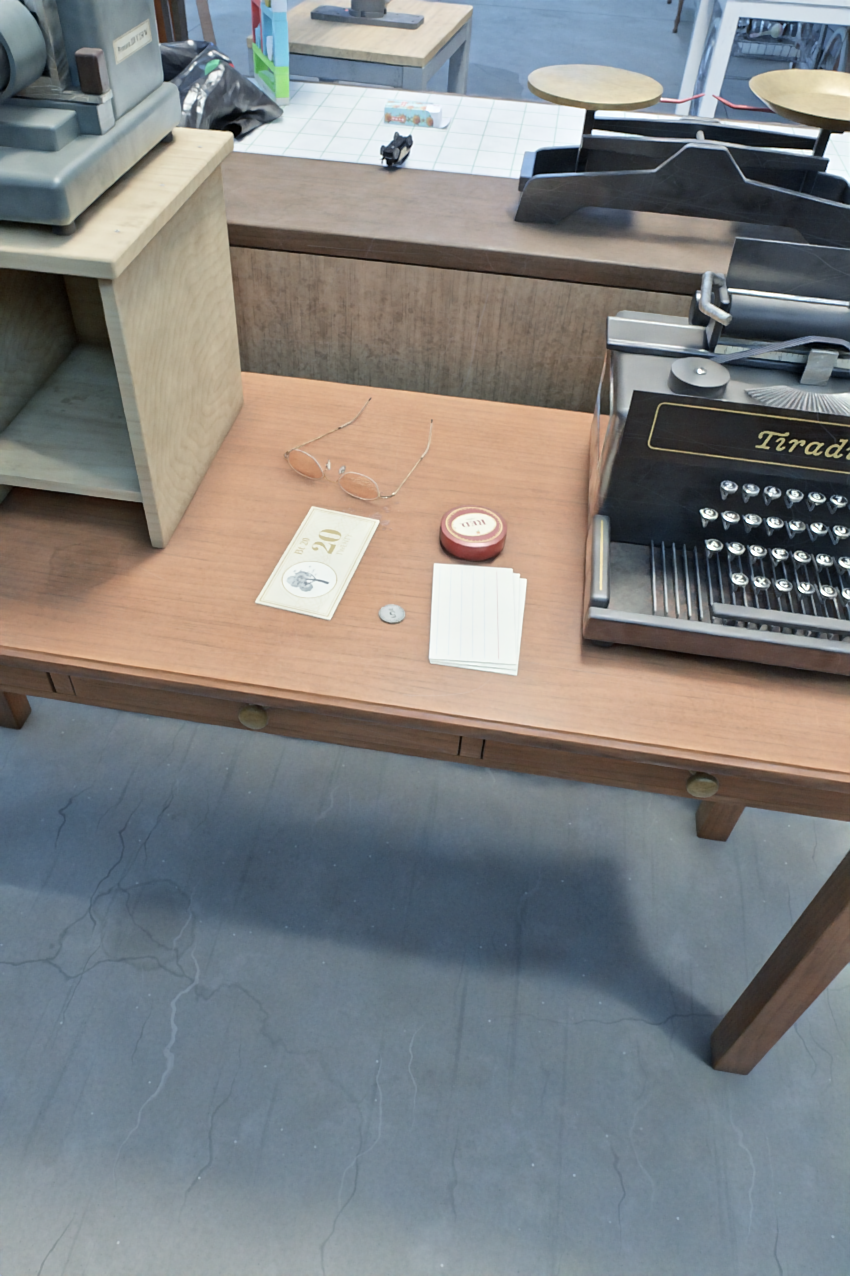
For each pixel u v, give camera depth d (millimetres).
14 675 872
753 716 758
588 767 828
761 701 770
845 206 1002
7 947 1334
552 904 1419
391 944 1362
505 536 885
